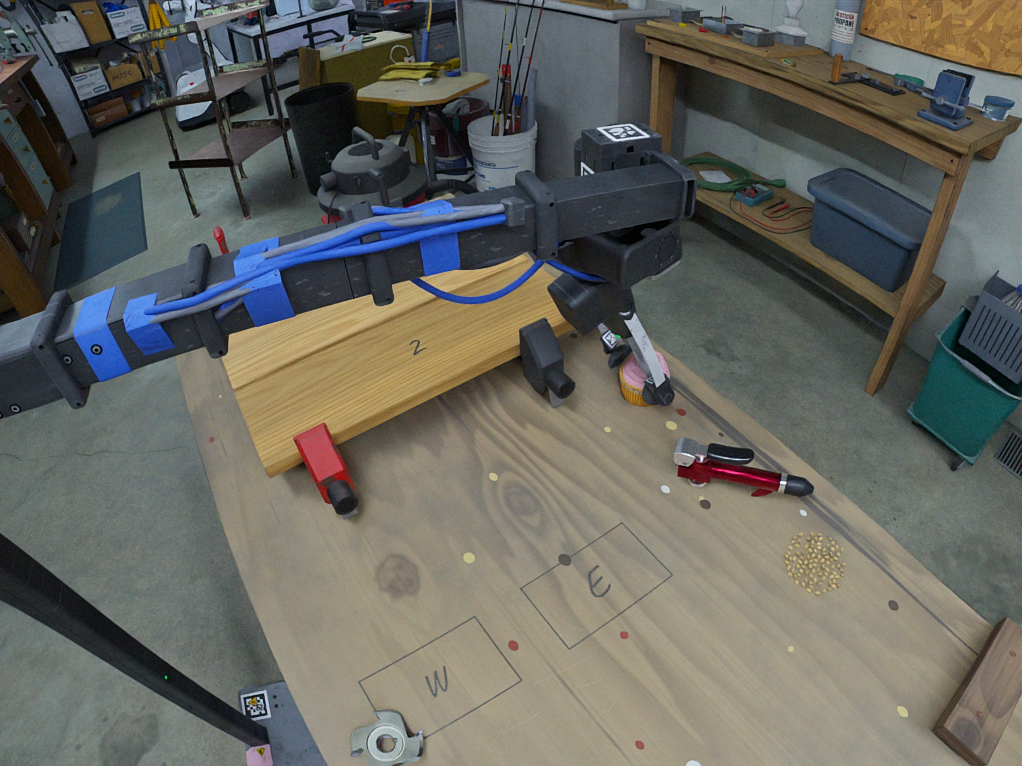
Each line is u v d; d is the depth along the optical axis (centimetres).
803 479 57.8
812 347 188.3
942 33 126.5
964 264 154.1
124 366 31.7
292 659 50.3
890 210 153.4
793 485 57.7
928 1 125.6
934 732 40.7
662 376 64.3
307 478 66.3
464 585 56.3
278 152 340.1
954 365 132.9
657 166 40.3
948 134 108.0
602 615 53.4
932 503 139.6
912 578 52.3
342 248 32.2
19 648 116.1
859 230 156.6
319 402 65.4
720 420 70.3
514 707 47.2
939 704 42.4
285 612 54.0
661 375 64.1
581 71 215.9
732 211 192.4
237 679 115.0
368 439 70.4
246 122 290.2
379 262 33.8
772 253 227.6
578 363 78.5
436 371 68.2
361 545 59.8
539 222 36.4
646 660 49.8
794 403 170.4
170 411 178.4
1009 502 136.1
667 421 70.6
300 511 63.0
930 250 132.0
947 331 140.5
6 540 44.3
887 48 143.2
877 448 155.6
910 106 121.0
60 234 296.4
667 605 53.7
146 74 454.7
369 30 533.7
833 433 160.9
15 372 28.2
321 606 54.6
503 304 76.8
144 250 262.9
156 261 253.2
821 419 165.1
